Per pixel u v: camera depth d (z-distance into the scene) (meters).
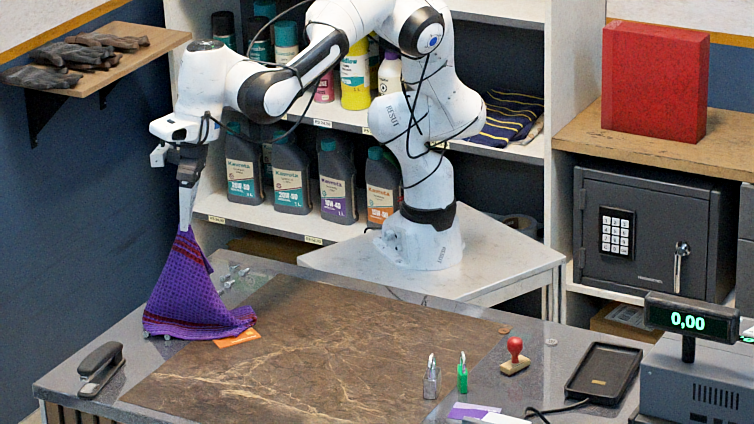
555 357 3.303
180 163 3.314
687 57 4.217
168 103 5.175
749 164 4.177
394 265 3.927
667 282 4.380
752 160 4.197
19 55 4.548
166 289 3.430
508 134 4.484
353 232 4.881
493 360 3.302
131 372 3.311
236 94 3.291
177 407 3.188
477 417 3.119
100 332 5.071
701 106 4.279
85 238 4.931
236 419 3.143
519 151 4.453
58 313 4.881
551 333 3.387
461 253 3.957
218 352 3.365
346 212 4.907
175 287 3.423
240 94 3.276
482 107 3.801
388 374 3.267
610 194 4.364
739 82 4.449
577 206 4.421
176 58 4.877
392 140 3.794
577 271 4.495
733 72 4.447
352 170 4.877
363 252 3.999
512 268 3.899
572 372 3.209
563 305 3.989
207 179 5.119
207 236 5.172
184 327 3.453
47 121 4.602
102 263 5.022
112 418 3.211
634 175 4.322
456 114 3.765
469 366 3.282
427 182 3.834
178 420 3.149
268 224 4.948
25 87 4.470
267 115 3.271
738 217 4.387
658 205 4.309
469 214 4.161
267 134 5.119
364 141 5.082
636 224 4.360
